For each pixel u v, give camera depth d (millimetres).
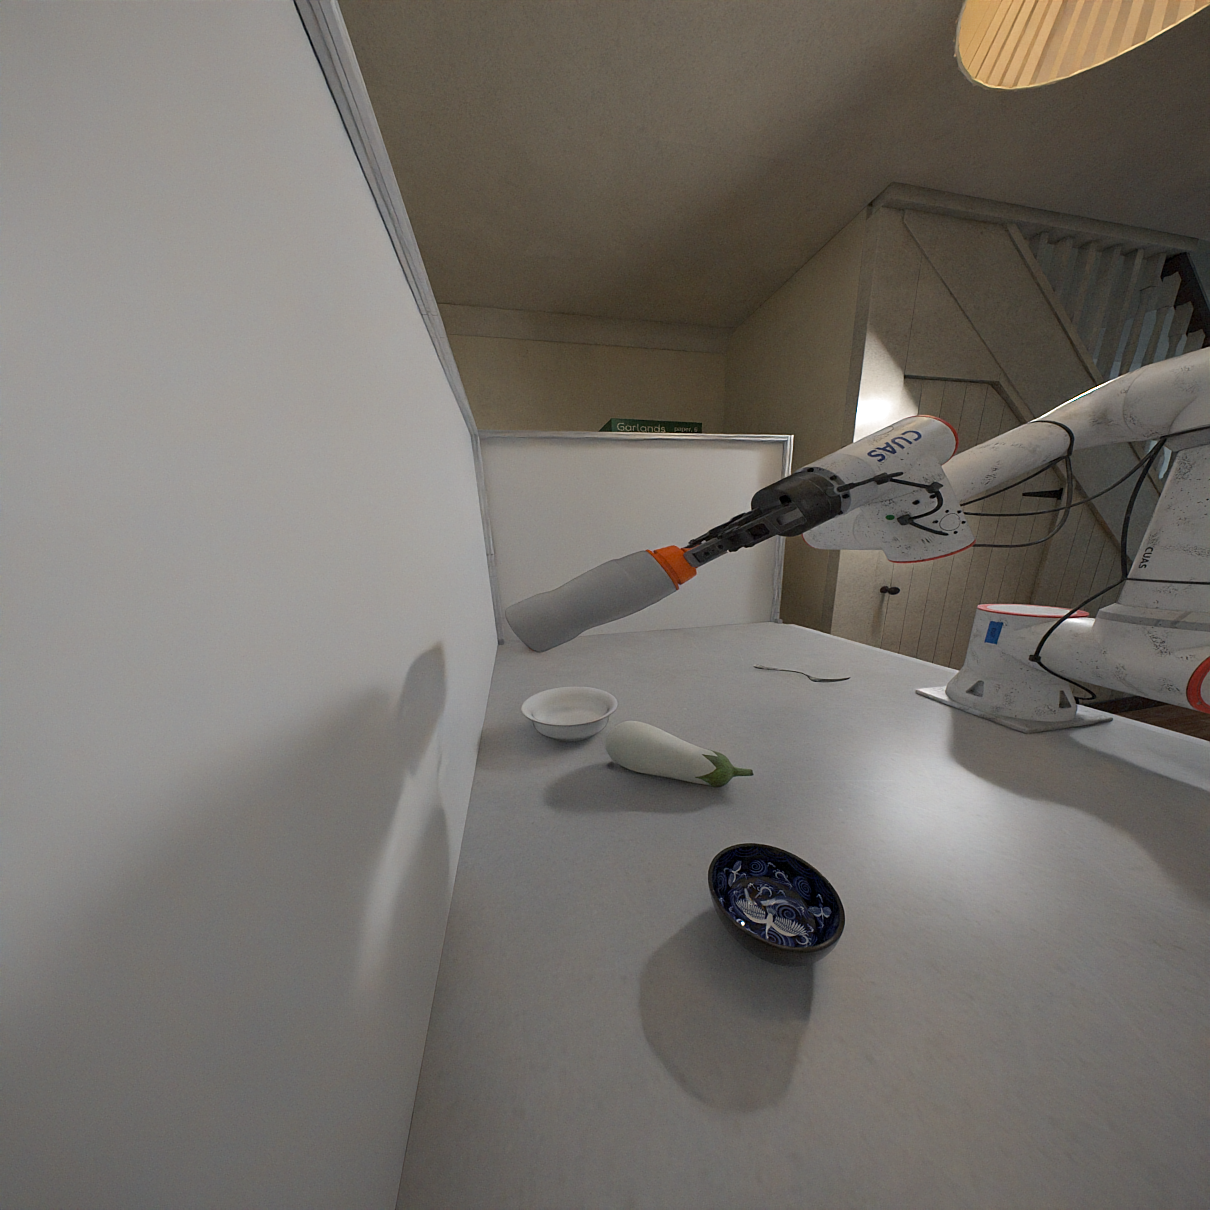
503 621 1192
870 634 1578
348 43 234
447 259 1352
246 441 131
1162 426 459
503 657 1036
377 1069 172
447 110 892
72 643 74
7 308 70
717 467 1189
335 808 161
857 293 1249
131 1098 76
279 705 133
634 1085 211
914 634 1627
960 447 1437
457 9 725
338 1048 145
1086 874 331
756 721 627
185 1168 84
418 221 1192
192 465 107
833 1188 176
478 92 859
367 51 782
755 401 1784
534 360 1792
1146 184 1146
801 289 1461
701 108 905
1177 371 431
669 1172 182
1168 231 1332
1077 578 1739
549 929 299
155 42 111
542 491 1113
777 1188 176
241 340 134
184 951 90
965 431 1424
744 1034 232
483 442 1052
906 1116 197
